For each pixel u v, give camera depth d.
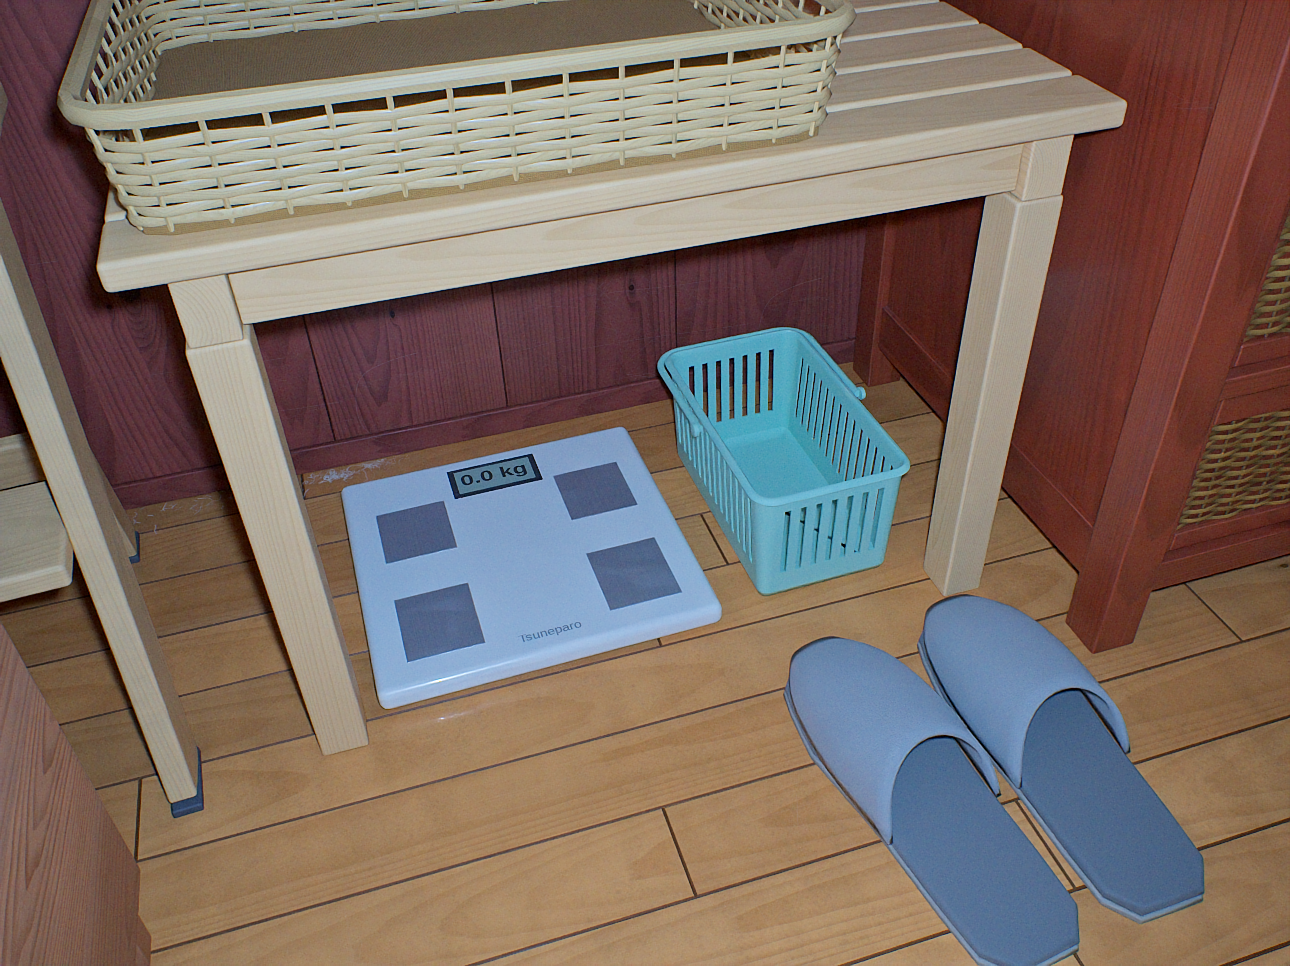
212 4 0.859
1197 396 0.757
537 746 0.858
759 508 0.907
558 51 0.586
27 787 0.528
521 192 0.627
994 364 0.819
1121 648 0.917
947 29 0.826
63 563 0.695
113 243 0.594
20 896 0.493
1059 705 0.853
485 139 0.611
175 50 0.827
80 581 1.020
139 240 0.596
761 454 1.130
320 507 1.091
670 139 0.645
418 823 0.808
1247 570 0.983
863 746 0.784
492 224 0.627
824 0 0.658
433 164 0.611
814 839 0.788
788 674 0.907
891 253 1.122
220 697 0.907
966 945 0.717
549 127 0.615
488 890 0.765
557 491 1.056
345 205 0.615
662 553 0.983
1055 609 0.953
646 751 0.851
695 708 0.882
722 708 0.881
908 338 1.117
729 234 0.696
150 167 0.567
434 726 0.877
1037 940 0.707
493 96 0.594
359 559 0.991
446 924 0.746
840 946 0.725
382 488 1.068
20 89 0.854
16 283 0.668
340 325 1.051
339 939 0.740
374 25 0.859
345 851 0.792
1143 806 0.781
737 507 0.967
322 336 1.052
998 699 0.815
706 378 1.212
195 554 1.043
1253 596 0.958
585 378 1.170
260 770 0.849
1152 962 0.710
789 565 0.953
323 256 0.609
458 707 0.891
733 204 0.684
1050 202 0.745
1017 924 0.716
